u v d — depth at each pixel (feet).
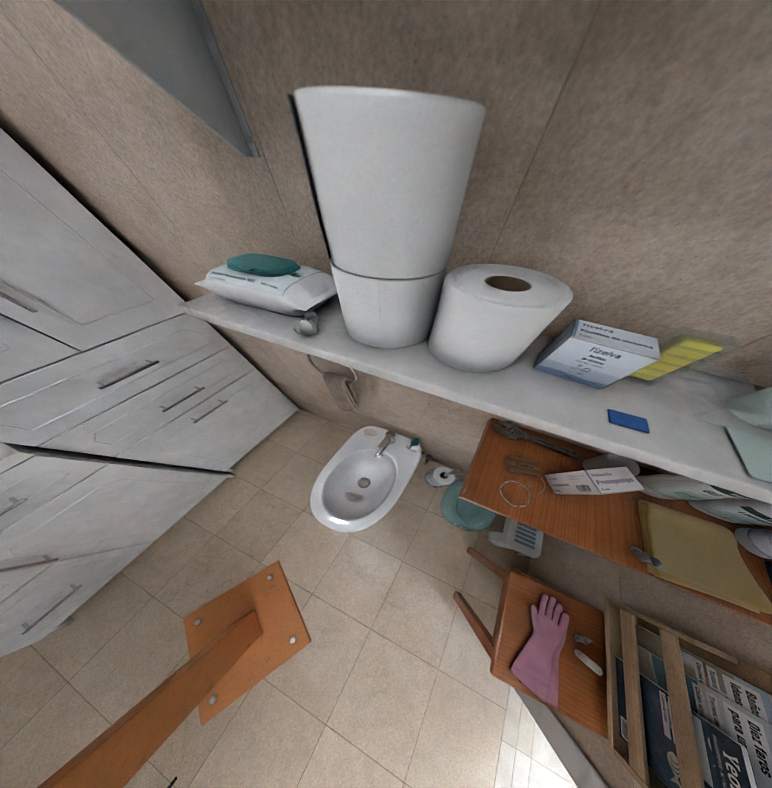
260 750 2.160
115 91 0.785
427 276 0.604
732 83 0.392
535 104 0.485
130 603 2.782
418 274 0.570
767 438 0.636
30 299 1.358
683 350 0.636
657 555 1.192
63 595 2.343
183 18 0.542
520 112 0.502
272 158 0.778
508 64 0.457
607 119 0.468
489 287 0.575
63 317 1.497
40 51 0.767
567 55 0.426
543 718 2.000
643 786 1.225
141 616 2.712
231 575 3.002
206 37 0.580
